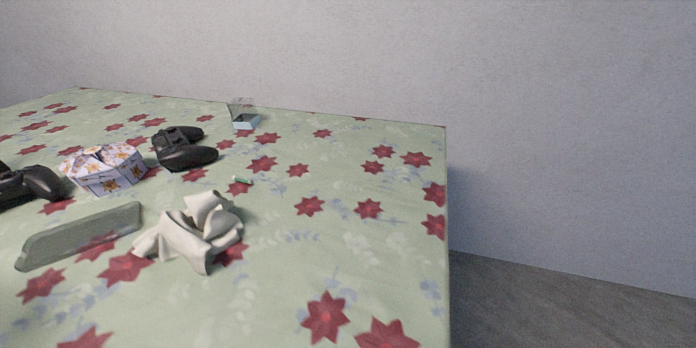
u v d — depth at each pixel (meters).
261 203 0.436
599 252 1.017
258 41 0.837
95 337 0.275
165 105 0.796
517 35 0.647
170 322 0.286
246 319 0.286
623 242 0.957
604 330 0.953
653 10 0.556
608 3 0.568
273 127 0.662
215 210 0.353
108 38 0.989
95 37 1.003
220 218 0.364
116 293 0.314
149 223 0.404
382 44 0.744
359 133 0.626
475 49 0.690
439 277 0.322
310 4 0.727
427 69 0.754
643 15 0.565
